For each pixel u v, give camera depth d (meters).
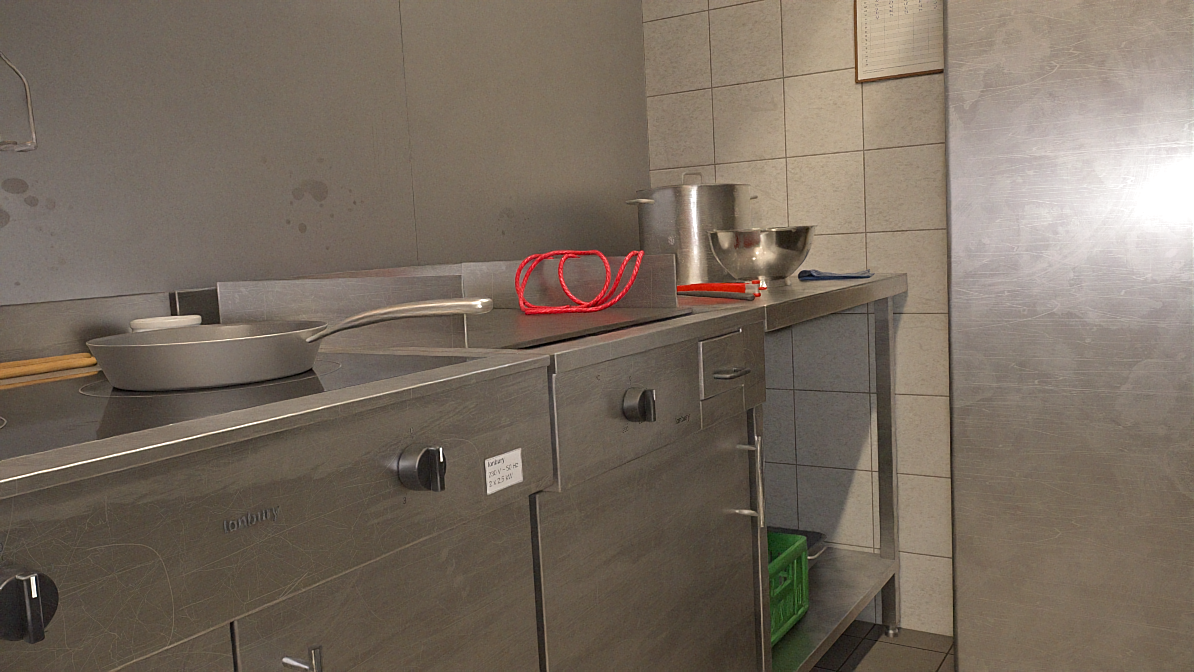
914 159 2.296
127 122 1.392
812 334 2.482
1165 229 1.347
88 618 0.635
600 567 1.232
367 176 1.787
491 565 1.046
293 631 0.821
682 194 2.249
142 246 1.414
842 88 2.369
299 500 0.781
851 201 2.388
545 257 1.767
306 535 0.787
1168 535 1.388
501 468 1.001
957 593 1.560
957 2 1.458
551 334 1.290
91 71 1.347
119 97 1.382
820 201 2.431
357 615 0.882
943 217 2.276
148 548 0.671
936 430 2.341
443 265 1.833
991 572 1.527
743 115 2.515
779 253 1.988
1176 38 1.315
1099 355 1.409
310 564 0.791
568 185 2.342
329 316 1.300
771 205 2.502
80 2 1.333
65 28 1.316
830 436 2.487
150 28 1.421
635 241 2.615
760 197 2.515
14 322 1.244
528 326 1.428
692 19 2.561
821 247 2.443
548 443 1.073
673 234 2.269
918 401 2.356
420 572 0.952
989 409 1.500
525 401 1.036
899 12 2.267
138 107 1.406
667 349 1.304
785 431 2.552
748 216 2.329
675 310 1.574
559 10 2.303
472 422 0.963
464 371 0.966
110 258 1.373
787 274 2.047
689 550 1.441
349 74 1.748
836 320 2.444
